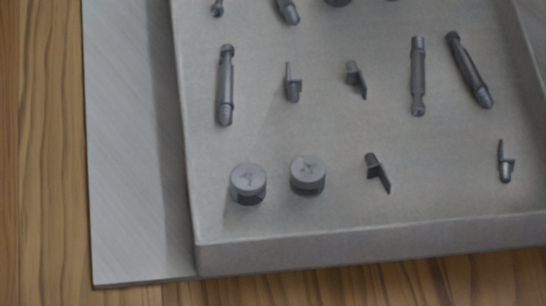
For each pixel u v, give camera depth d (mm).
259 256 537
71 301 540
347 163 579
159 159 583
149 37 630
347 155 582
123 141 589
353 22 633
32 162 585
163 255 551
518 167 578
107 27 634
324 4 641
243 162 579
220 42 625
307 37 627
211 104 600
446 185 571
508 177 564
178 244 554
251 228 557
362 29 630
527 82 600
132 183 574
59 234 561
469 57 608
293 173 559
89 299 540
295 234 530
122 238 556
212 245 528
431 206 564
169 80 612
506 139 588
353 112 597
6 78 617
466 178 574
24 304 539
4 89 613
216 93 604
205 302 540
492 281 546
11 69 621
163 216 563
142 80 612
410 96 603
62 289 543
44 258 553
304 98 603
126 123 596
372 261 551
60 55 626
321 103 601
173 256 550
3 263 551
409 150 583
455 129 591
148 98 605
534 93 590
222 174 575
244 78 610
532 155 582
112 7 642
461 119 595
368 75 612
